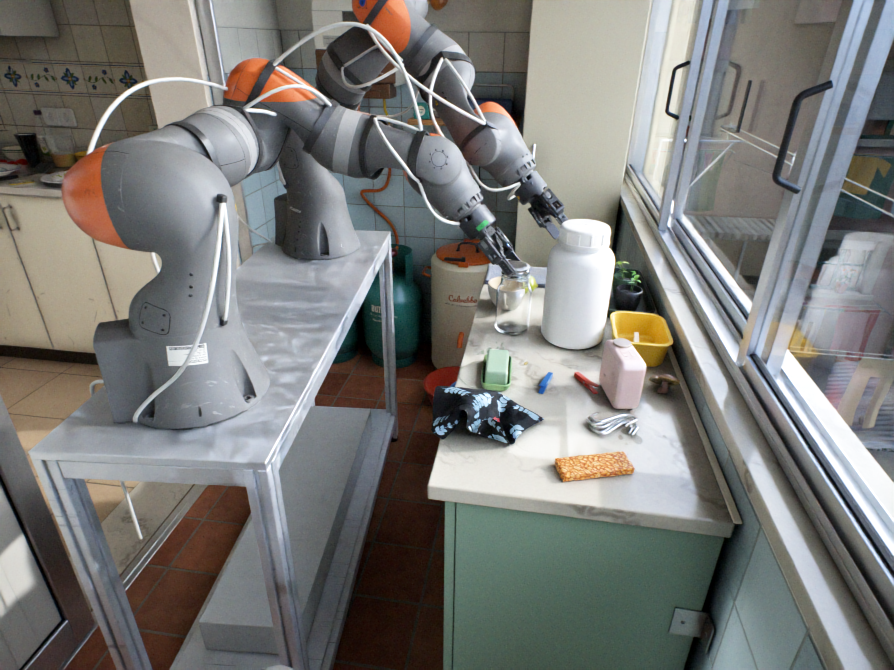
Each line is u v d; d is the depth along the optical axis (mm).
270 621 1339
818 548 663
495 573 953
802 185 835
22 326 2735
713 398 941
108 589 1054
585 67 1987
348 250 1727
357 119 1188
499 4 2319
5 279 2623
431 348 3039
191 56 1929
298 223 1674
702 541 850
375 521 1945
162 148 837
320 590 1503
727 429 868
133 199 811
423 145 1163
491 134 1278
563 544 899
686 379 1147
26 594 1382
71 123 2833
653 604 925
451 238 2794
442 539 1877
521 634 1012
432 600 1675
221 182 878
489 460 929
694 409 1055
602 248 1170
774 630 702
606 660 1006
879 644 561
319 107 1168
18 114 2871
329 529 1587
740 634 798
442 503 2023
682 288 1353
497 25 2353
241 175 1051
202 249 865
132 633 1138
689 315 1219
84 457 900
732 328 1122
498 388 1104
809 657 619
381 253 1805
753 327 945
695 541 852
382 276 1987
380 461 2011
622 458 915
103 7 2571
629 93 2002
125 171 810
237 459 886
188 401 945
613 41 1939
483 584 970
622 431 1001
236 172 1034
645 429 1007
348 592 1537
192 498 2034
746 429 863
